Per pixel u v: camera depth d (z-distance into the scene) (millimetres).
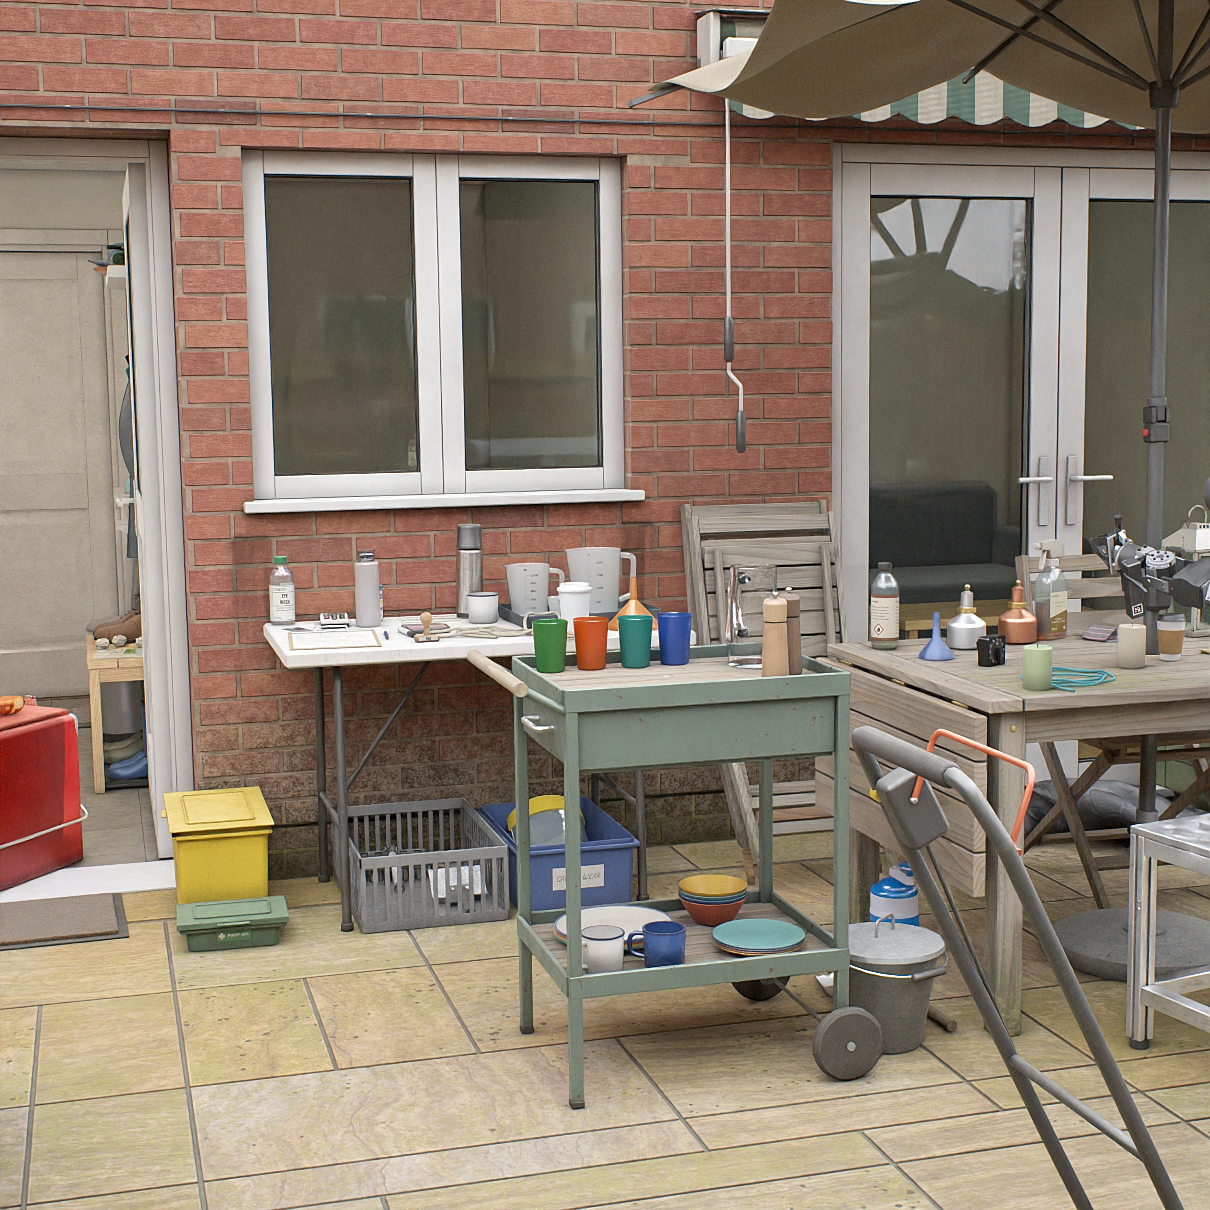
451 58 5003
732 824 5500
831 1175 3169
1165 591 3537
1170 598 4197
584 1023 3934
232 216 4889
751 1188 3122
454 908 4788
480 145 5053
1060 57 4763
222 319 4916
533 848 4699
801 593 5277
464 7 4997
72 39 4726
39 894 4993
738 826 4976
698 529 5232
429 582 5155
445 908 4789
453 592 5177
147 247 5119
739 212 5284
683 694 3433
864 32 4519
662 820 5438
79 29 4729
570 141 5122
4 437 7959
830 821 4986
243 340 4934
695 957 3624
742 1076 3623
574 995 3441
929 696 3912
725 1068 3666
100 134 4902
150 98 4798
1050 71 4844
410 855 4599
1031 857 5236
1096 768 4666
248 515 4992
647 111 5176
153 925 4693
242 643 5027
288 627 4918
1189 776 5648
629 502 5292
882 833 4134
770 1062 3695
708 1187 3128
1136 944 3711
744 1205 3058
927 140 5422
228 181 4879
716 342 5310
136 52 4774
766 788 3961
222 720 5036
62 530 8071
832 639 5270
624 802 5397
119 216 7940
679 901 3950
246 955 4435
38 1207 3086
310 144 4923
